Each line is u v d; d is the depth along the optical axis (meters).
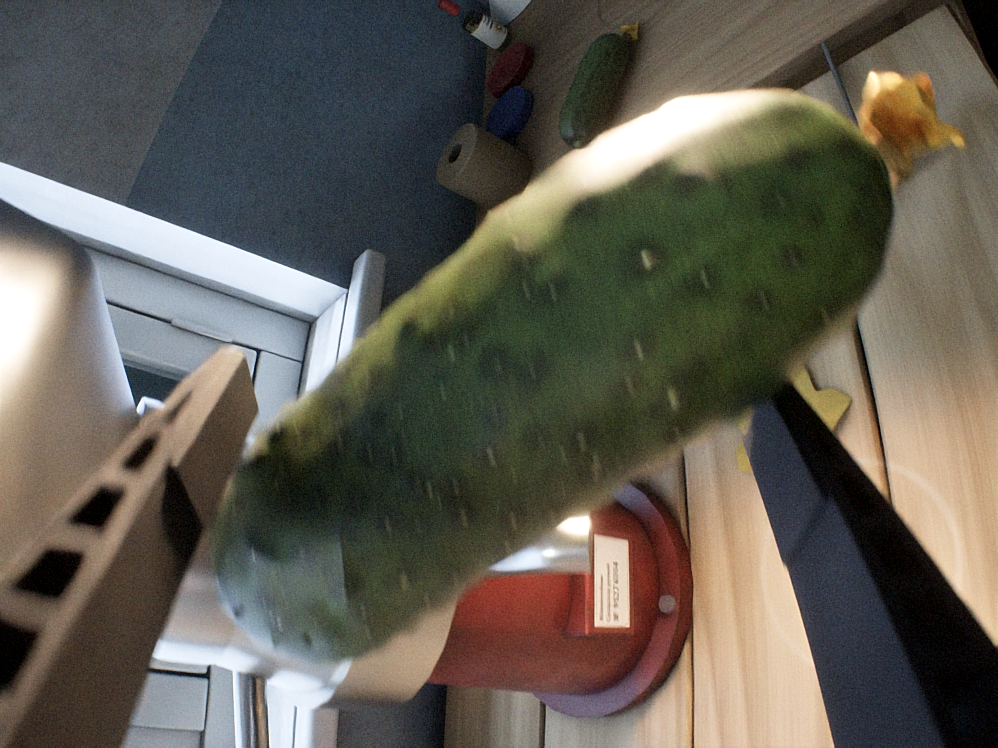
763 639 0.342
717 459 0.409
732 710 0.341
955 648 0.056
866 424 0.329
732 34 0.499
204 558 0.247
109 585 0.063
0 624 0.056
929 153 0.327
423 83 0.858
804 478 0.083
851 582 0.069
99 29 0.555
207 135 0.612
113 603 0.064
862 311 0.348
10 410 0.161
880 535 0.072
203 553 0.247
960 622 0.059
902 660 0.056
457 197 0.828
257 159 0.645
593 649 0.369
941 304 0.306
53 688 0.051
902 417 0.311
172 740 0.511
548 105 0.728
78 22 0.540
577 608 0.351
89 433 0.207
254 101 0.663
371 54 0.809
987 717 0.053
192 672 0.540
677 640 0.381
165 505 0.077
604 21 0.679
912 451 0.301
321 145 0.707
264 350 0.697
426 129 0.831
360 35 0.807
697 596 0.390
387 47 0.835
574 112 0.594
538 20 0.822
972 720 0.055
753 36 0.477
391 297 0.707
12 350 0.167
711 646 0.369
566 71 0.717
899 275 0.332
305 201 0.670
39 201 0.517
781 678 0.324
